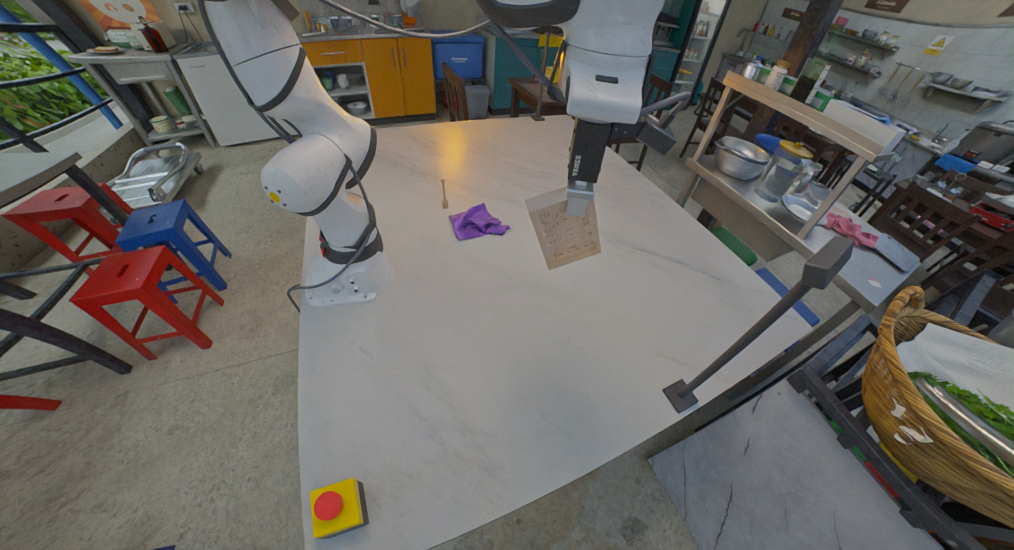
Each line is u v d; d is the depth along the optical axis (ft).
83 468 3.007
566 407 2.030
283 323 4.803
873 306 2.647
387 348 2.178
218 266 5.413
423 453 1.740
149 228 3.975
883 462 1.409
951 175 7.196
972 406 1.400
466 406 1.965
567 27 0.871
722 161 4.037
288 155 1.533
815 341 3.331
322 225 1.978
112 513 2.788
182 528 2.797
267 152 8.462
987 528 3.536
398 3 9.300
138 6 6.620
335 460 1.643
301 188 1.549
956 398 1.359
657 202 3.949
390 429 1.808
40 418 3.284
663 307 2.727
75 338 3.216
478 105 10.758
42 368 3.230
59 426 3.248
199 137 8.865
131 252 3.623
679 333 2.545
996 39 8.526
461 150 4.341
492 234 3.157
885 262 3.190
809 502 1.936
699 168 4.260
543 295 2.679
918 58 9.960
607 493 3.689
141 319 3.966
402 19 9.272
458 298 2.559
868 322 2.168
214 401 3.794
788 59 4.276
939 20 9.311
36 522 2.710
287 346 4.543
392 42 8.534
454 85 5.992
